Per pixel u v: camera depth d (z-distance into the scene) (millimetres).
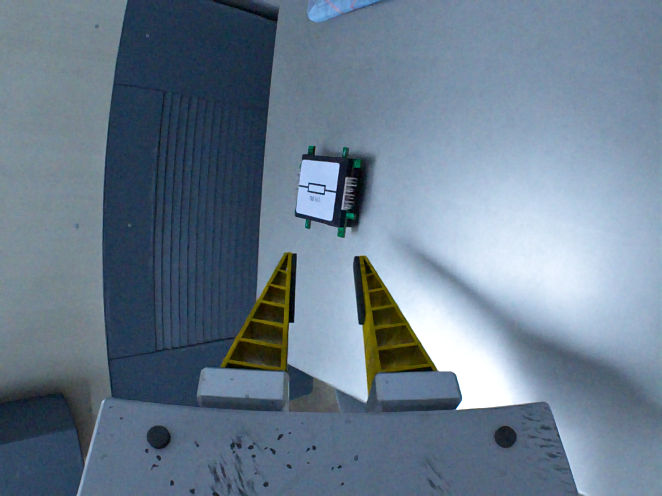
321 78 223
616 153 123
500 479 91
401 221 190
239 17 923
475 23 156
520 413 106
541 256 145
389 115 192
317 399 1452
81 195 740
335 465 92
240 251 1049
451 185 171
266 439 95
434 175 176
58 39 638
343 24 210
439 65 171
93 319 790
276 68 252
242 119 990
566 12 128
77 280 756
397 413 105
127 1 719
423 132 179
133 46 755
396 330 143
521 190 149
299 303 244
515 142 150
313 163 210
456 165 169
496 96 154
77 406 773
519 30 143
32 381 695
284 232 251
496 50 151
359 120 205
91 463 82
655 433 113
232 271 1040
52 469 600
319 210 208
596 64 124
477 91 159
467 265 167
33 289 687
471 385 167
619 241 124
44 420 626
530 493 88
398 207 191
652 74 110
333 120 218
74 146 711
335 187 200
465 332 169
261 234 268
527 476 92
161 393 929
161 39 797
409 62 182
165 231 896
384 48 191
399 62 186
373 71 197
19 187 642
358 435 99
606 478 124
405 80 184
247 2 975
